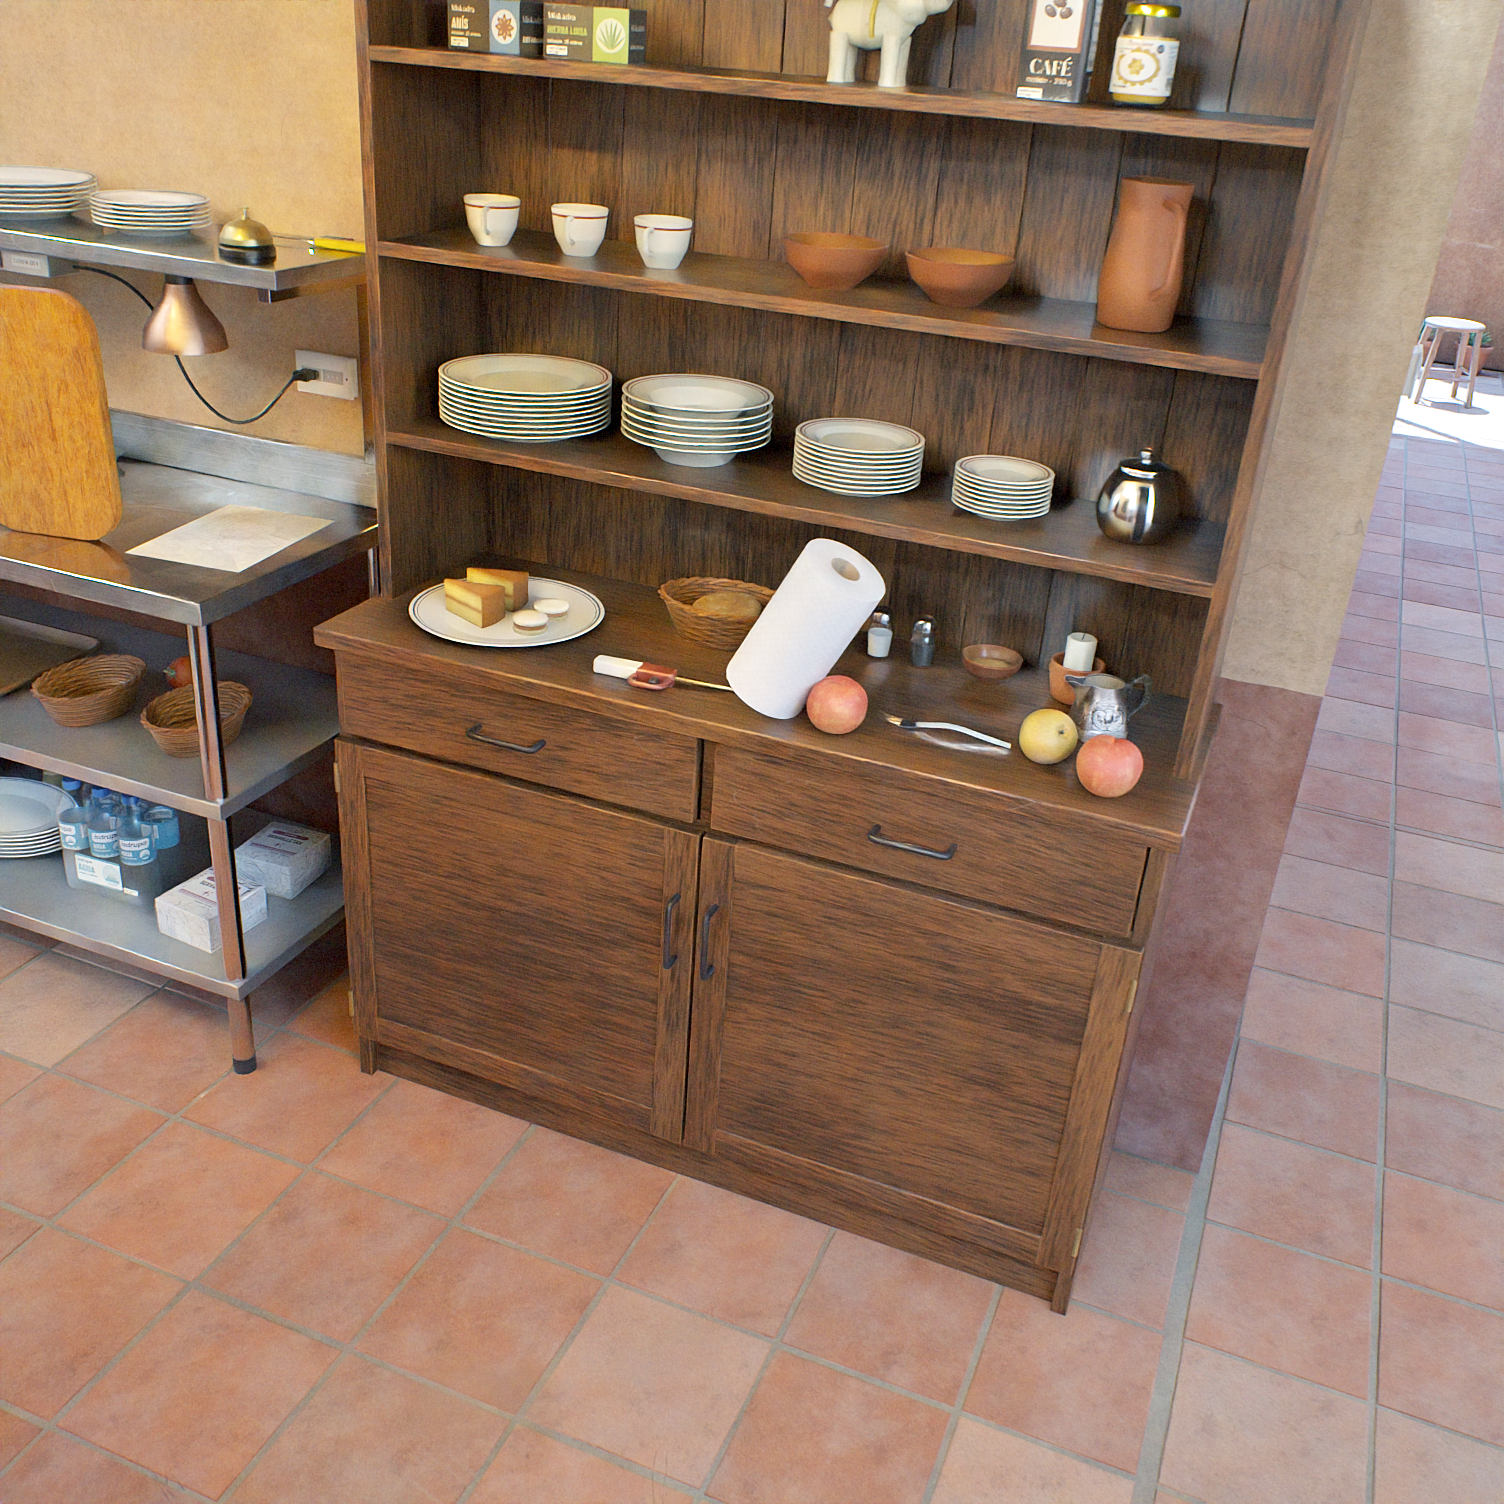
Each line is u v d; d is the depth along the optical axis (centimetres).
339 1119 259.2
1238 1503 202.6
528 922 238.4
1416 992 317.0
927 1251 238.1
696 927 226.7
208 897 269.4
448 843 238.3
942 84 206.3
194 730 251.5
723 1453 204.6
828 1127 231.2
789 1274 234.1
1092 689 208.7
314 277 232.2
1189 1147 260.0
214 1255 229.8
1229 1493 203.9
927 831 203.1
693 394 230.0
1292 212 196.0
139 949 266.2
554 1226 240.0
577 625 234.6
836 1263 236.9
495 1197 245.0
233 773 252.4
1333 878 358.6
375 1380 211.2
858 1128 229.0
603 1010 239.6
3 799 300.6
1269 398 179.0
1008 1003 209.6
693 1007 231.5
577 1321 223.3
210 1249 230.8
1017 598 231.4
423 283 230.1
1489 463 746.3
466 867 238.8
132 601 229.4
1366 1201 258.0
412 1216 239.9
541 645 229.2
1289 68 189.7
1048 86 185.2
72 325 228.8
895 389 225.8
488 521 263.3
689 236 210.9
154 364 279.6
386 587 241.2
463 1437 203.8
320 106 245.4
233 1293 223.5
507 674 218.9
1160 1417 214.8
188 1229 234.2
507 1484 197.8
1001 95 194.1
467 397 222.5
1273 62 190.1
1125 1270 239.8
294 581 244.7
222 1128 255.2
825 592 196.1
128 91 258.4
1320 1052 295.7
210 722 237.1
